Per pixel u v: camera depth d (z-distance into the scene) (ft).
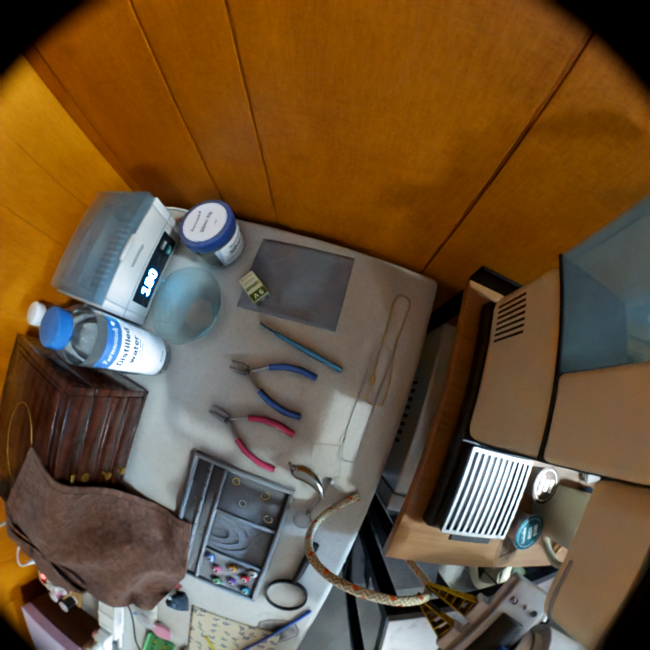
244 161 0.924
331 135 0.700
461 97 0.422
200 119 0.717
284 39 0.389
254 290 1.180
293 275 1.256
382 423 1.134
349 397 1.156
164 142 0.859
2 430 0.604
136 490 1.063
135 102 0.619
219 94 0.597
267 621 0.929
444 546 0.845
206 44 0.404
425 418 1.279
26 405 0.628
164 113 0.688
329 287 1.243
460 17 0.224
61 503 0.600
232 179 1.062
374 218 1.058
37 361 0.671
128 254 0.952
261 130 0.741
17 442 0.599
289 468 1.100
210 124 0.740
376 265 1.270
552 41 0.166
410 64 0.389
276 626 0.920
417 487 0.899
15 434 0.605
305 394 1.159
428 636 0.826
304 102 0.593
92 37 0.275
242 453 1.111
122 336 0.812
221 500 1.053
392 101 0.514
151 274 1.147
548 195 0.554
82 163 0.872
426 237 1.045
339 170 0.850
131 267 0.998
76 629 0.635
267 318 1.222
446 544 0.846
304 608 0.952
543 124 0.368
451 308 1.203
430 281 1.256
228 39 0.392
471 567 2.916
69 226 0.985
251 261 1.277
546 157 0.448
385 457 1.111
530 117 0.373
